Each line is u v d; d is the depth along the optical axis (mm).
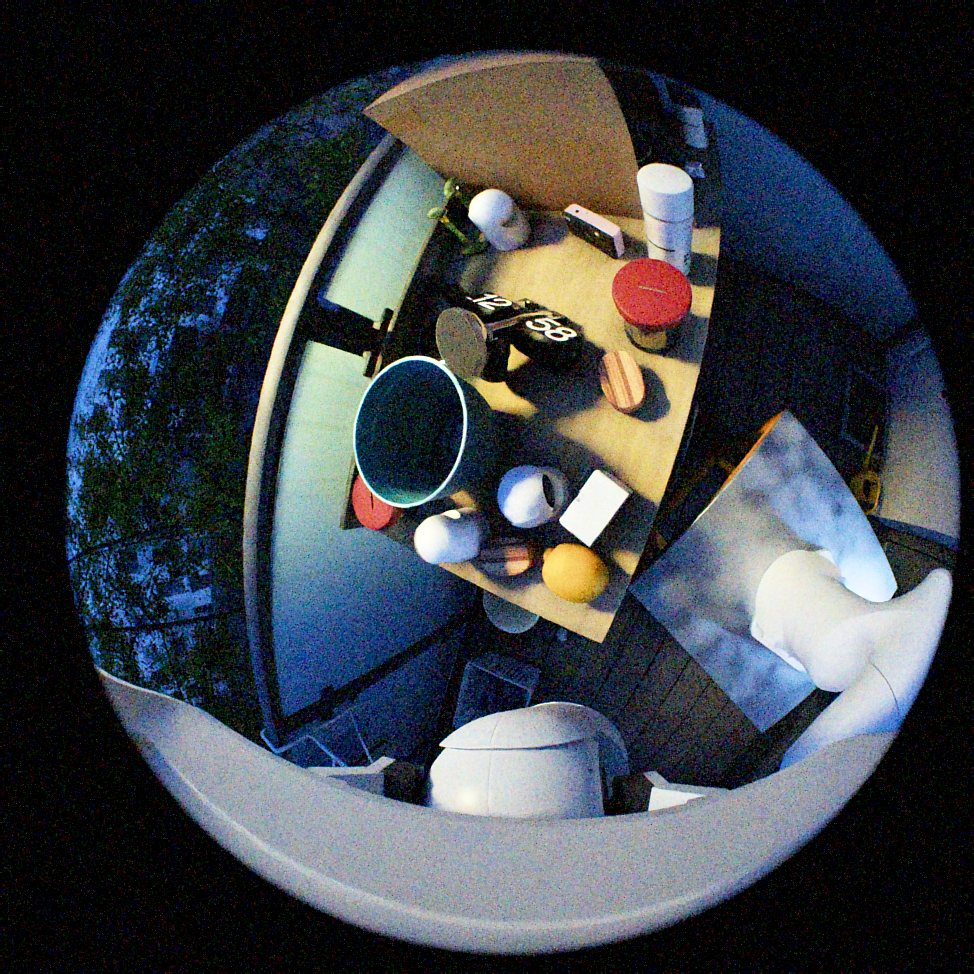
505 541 489
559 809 64
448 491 401
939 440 311
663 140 342
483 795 69
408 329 542
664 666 1235
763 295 961
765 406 1027
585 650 1367
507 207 397
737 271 992
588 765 79
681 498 1067
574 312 463
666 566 488
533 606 519
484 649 1558
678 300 308
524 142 281
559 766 76
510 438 516
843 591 244
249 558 451
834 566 319
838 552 365
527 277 487
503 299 466
